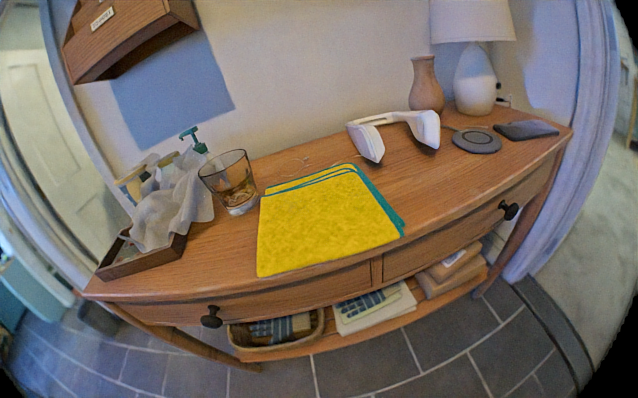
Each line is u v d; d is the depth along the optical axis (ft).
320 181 0.997
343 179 0.946
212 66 1.318
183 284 0.654
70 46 0.627
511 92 1.373
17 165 1.331
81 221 2.556
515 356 0.920
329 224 0.719
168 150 1.569
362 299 1.923
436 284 1.613
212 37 1.214
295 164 1.325
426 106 1.216
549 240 1.184
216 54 1.281
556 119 0.915
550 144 0.602
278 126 1.621
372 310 1.809
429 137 0.842
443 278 1.553
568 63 0.595
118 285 0.692
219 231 0.912
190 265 0.745
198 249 0.829
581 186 0.784
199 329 2.657
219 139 1.600
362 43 1.370
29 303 1.721
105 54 0.739
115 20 0.662
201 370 1.974
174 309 0.793
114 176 1.544
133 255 0.852
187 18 0.944
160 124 1.451
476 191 0.620
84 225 2.603
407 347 1.753
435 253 0.818
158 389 1.588
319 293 0.808
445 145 0.972
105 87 1.188
